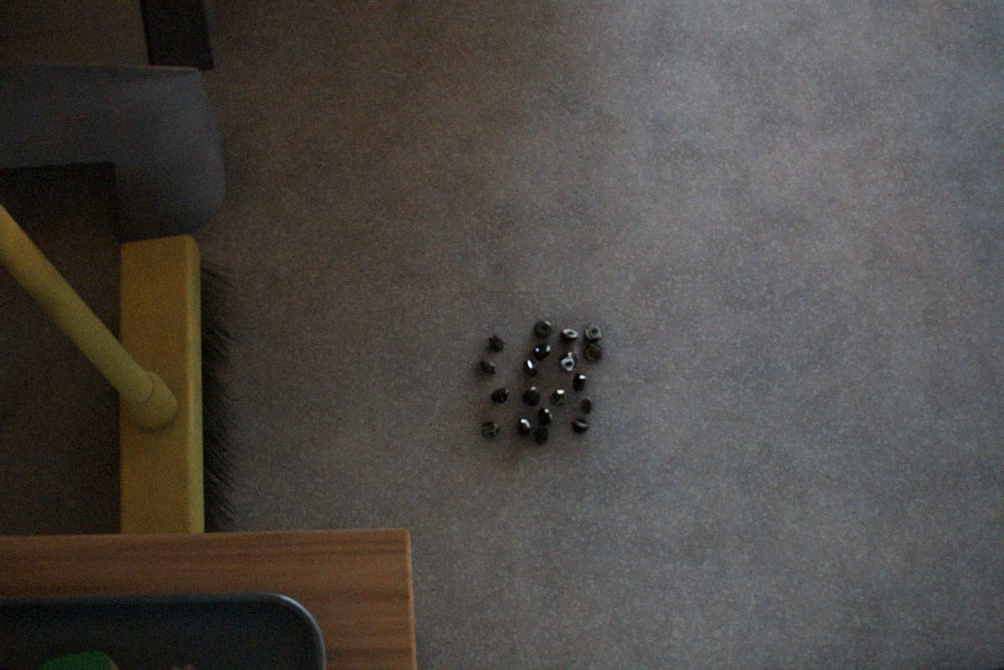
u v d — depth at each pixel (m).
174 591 0.768
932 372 1.873
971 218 1.930
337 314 1.840
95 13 1.691
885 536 1.815
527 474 1.805
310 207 1.873
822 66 1.971
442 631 1.750
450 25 1.950
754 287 1.885
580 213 1.895
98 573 0.767
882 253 1.909
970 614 1.797
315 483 1.785
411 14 1.950
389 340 1.836
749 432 1.837
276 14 1.938
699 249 1.894
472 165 1.902
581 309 1.863
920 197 1.933
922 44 1.990
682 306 1.873
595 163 1.914
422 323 1.844
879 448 1.843
